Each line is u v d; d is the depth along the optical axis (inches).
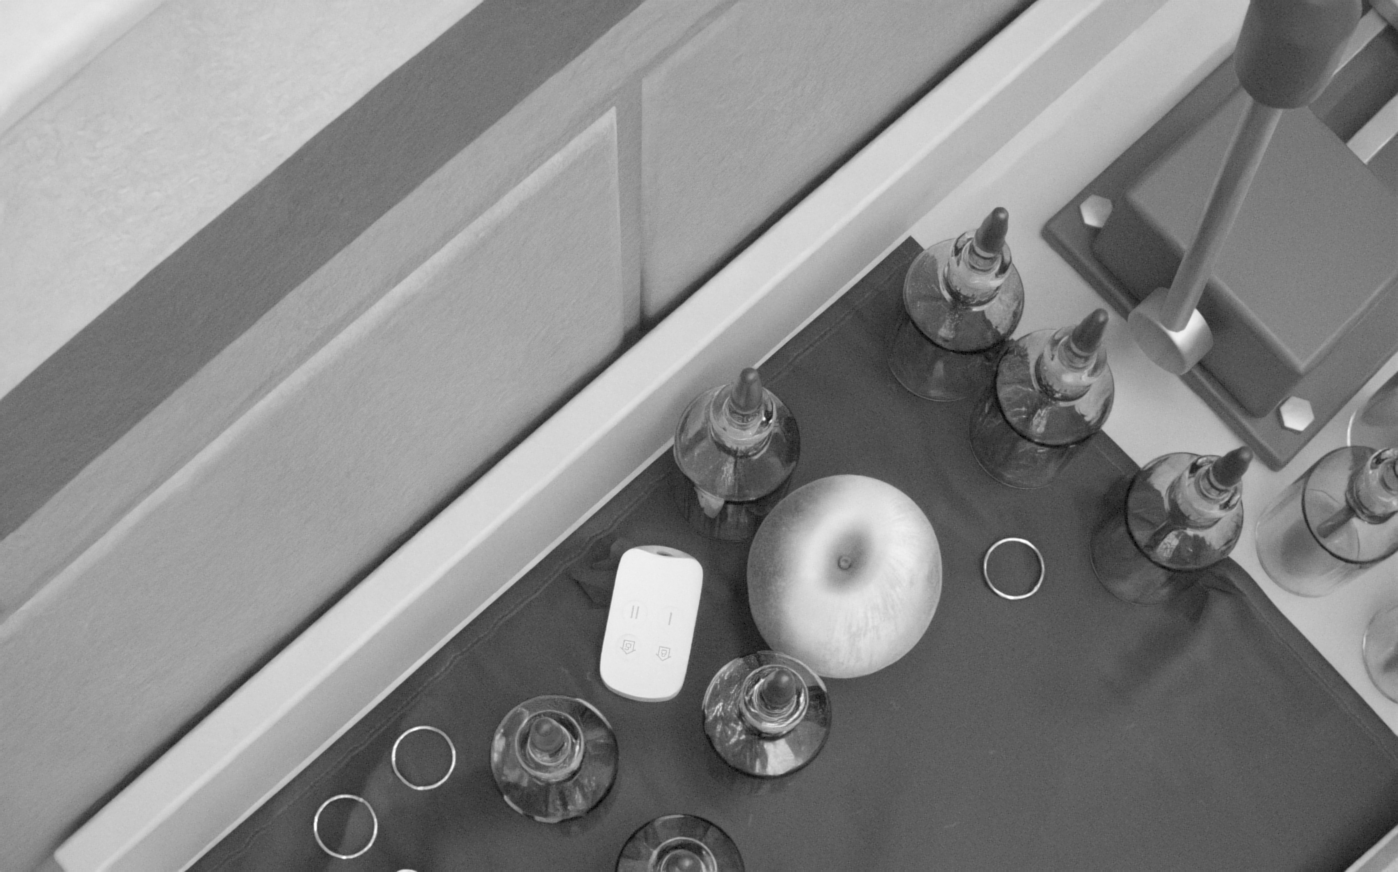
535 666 31.53
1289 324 30.06
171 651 25.05
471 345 24.55
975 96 30.33
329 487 24.73
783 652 29.99
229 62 15.04
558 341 27.13
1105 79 34.33
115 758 26.80
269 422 21.53
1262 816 31.01
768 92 25.47
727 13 22.38
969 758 31.22
